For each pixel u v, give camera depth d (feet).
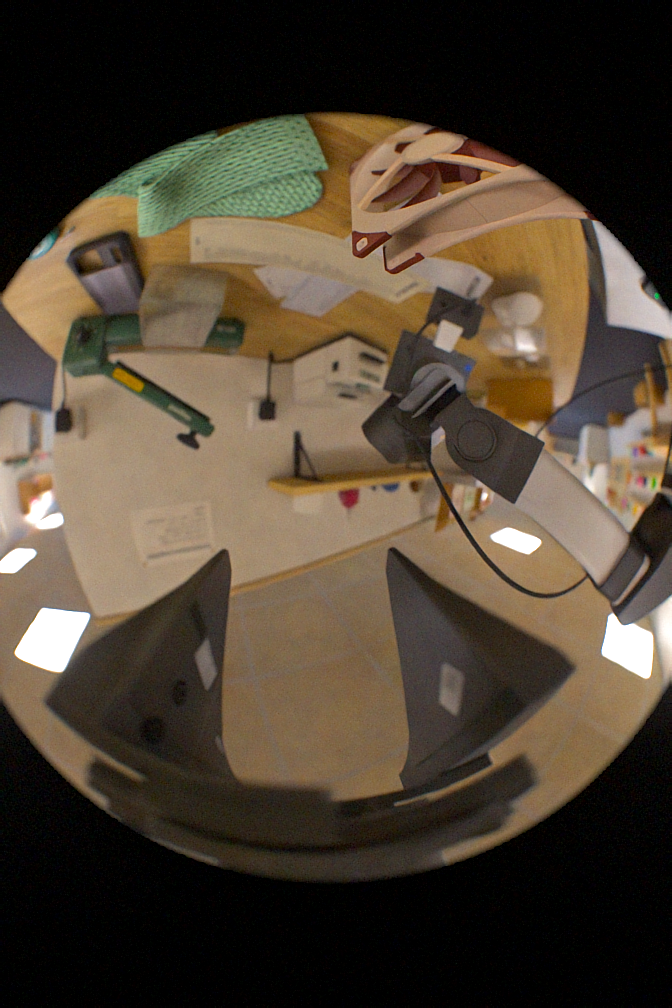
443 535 9.374
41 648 1.386
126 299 0.502
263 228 0.389
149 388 0.890
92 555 1.163
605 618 2.618
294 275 0.694
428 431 0.657
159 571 1.568
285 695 2.739
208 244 0.406
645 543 0.239
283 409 2.038
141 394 0.872
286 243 0.485
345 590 5.725
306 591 5.638
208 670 0.184
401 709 2.451
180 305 0.575
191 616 0.176
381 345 1.467
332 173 0.166
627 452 5.169
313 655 3.629
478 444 0.536
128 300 0.515
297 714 2.413
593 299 1.179
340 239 0.471
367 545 3.171
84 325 0.474
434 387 0.624
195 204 0.184
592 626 2.662
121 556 1.338
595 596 3.579
